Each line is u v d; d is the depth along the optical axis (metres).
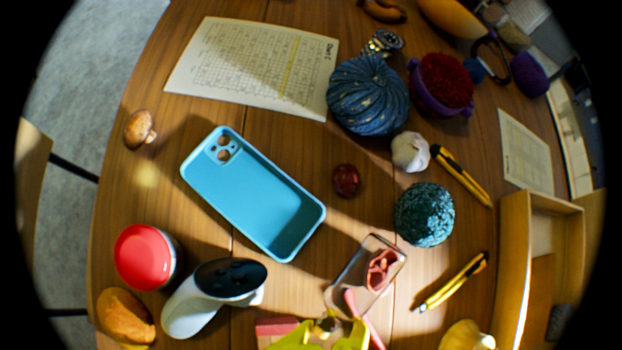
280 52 0.341
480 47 0.461
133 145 0.248
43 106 0.894
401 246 0.303
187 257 0.256
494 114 0.403
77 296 0.742
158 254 0.197
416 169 0.305
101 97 0.995
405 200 0.269
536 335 0.286
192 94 0.302
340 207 0.301
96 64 1.029
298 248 0.270
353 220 0.300
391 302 0.283
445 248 0.313
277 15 0.363
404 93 0.288
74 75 0.984
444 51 0.418
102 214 0.244
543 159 0.414
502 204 0.340
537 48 2.150
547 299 0.307
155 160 0.275
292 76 0.334
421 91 0.319
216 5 0.351
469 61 0.377
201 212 0.271
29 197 0.256
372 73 0.286
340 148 0.320
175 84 0.302
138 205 0.258
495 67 0.453
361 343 0.155
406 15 0.400
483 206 0.343
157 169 0.273
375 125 0.285
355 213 0.303
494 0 2.215
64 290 0.725
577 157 1.251
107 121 0.975
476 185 0.337
